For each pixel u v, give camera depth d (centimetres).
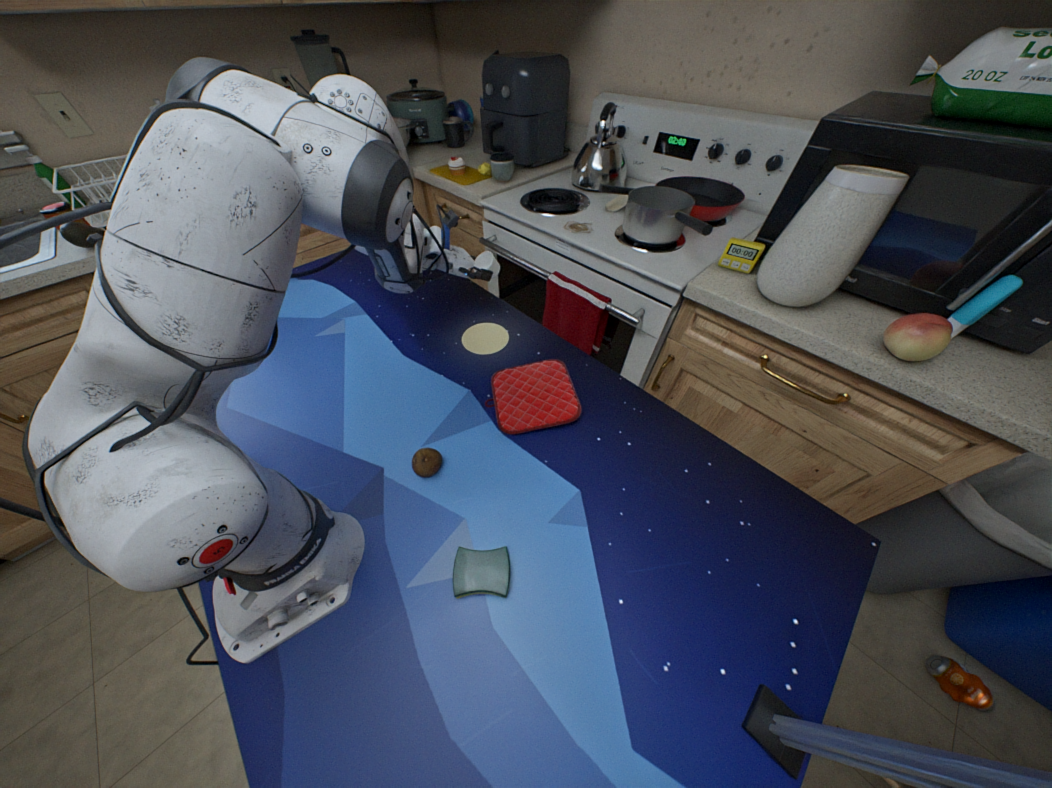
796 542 54.8
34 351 94.3
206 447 26.8
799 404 74.7
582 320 97.3
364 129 35.6
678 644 46.4
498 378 78.6
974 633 96.5
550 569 52.9
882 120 57.4
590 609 49.3
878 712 92.9
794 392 74.2
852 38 78.3
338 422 72.5
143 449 24.6
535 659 45.6
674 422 70.9
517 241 110.5
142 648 105.5
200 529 23.4
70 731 93.2
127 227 21.4
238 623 43.1
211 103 26.8
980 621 95.9
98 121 114.4
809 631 47.0
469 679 44.3
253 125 27.4
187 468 24.5
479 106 171.7
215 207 22.5
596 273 93.7
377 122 36.4
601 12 111.9
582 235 94.6
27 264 87.3
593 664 45.1
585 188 118.4
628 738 40.5
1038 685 89.9
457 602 50.2
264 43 130.4
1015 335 57.1
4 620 110.9
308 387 79.5
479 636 47.4
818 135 61.7
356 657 46.1
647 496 60.4
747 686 43.3
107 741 91.8
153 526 21.8
